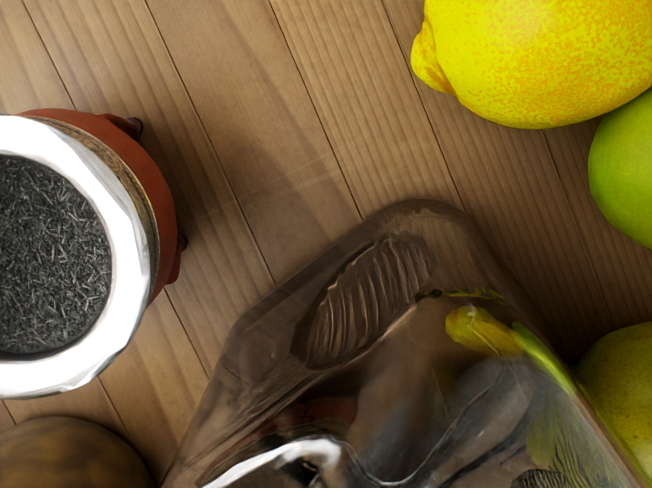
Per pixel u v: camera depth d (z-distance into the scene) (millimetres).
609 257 324
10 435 330
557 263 325
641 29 238
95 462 318
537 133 313
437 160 317
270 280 330
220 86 312
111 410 345
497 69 247
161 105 314
